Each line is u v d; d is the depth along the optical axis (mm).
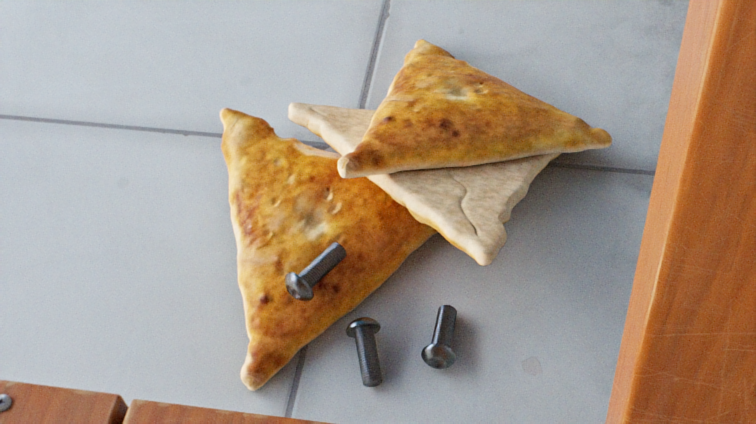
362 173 624
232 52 773
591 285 668
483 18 800
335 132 667
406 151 636
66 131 727
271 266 632
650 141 736
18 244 674
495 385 627
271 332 620
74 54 768
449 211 618
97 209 691
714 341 237
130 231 682
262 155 667
